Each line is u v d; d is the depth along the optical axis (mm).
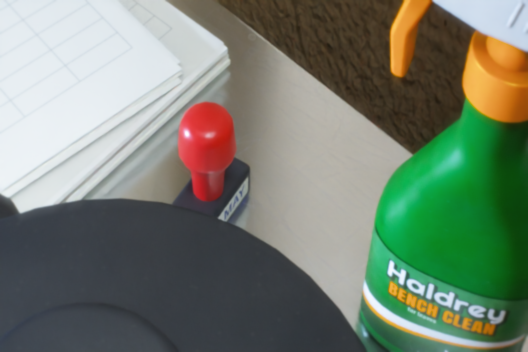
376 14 773
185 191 555
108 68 598
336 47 830
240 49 643
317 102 620
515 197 431
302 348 250
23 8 623
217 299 256
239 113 614
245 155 597
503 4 368
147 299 255
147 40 611
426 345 505
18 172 555
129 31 614
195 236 268
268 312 255
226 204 555
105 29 615
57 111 579
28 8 623
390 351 527
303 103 620
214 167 522
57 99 584
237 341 249
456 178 432
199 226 270
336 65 843
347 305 544
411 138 822
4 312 252
